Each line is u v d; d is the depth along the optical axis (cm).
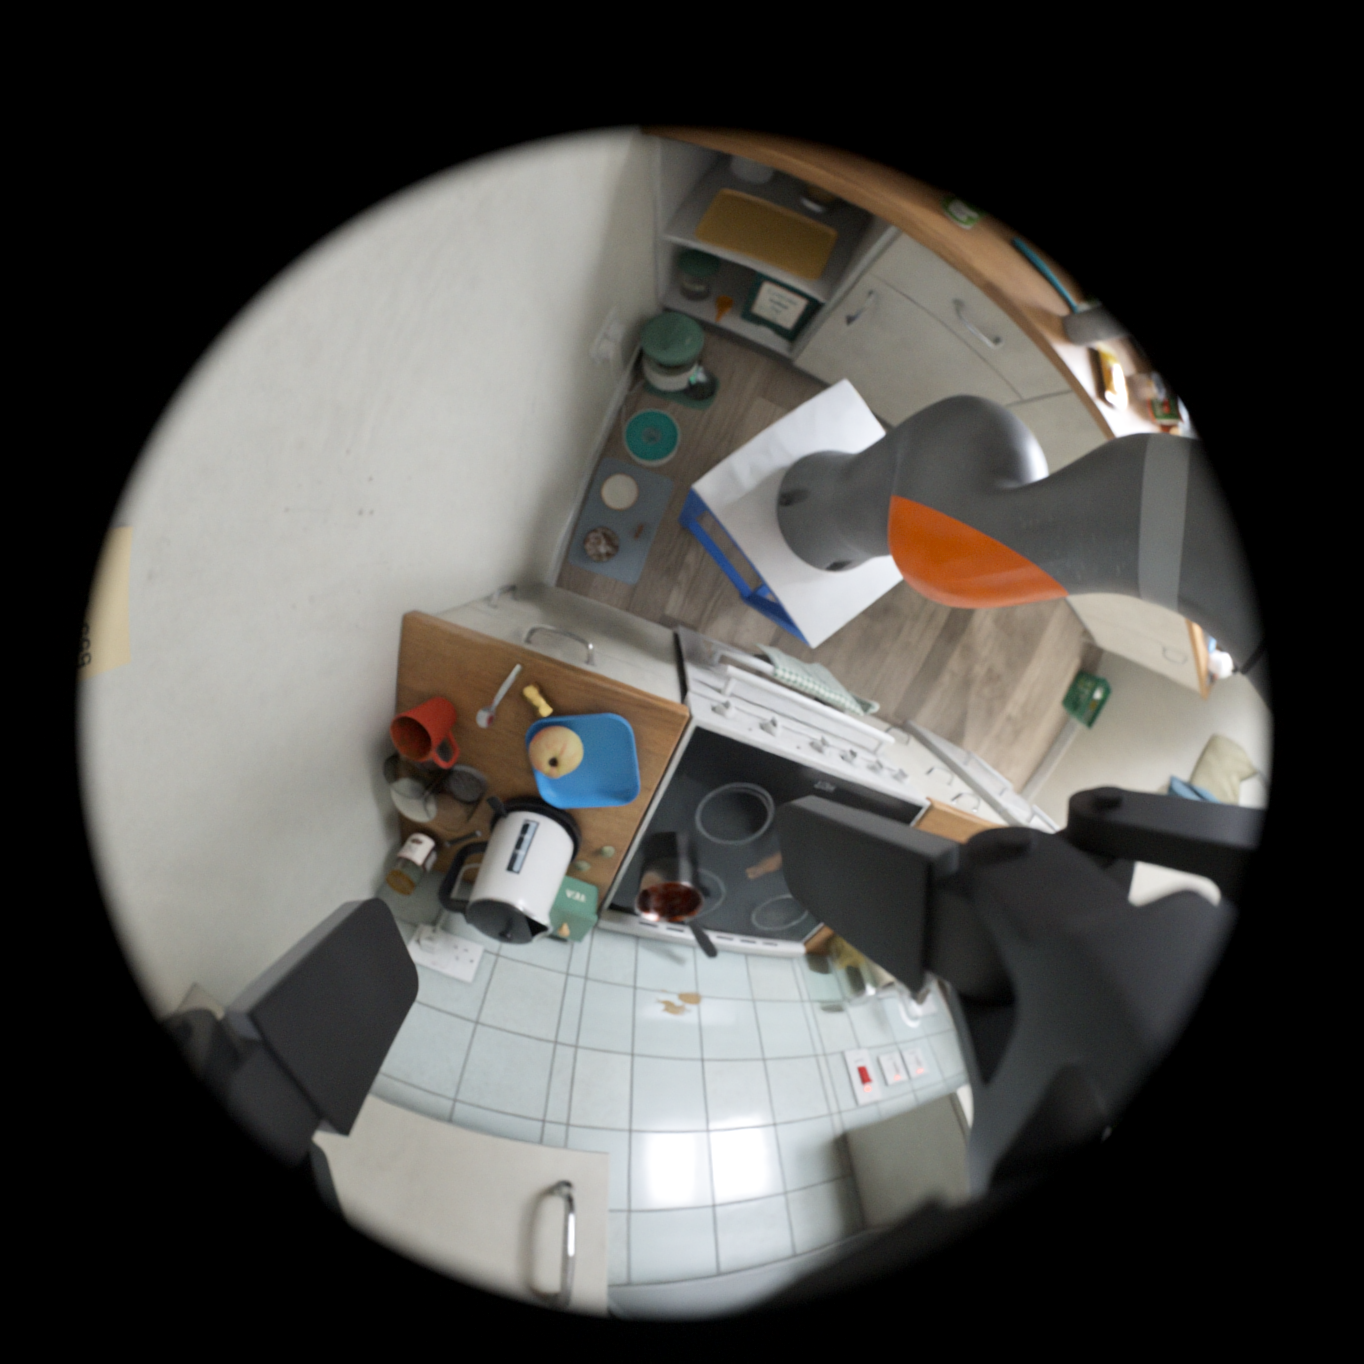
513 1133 34.6
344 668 38.5
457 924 64.6
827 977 87.0
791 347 82.0
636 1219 26.5
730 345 93.3
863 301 46.4
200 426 7.5
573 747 52.8
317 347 12.7
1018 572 21.8
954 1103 32.7
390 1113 17.2
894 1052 67.2
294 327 9.3
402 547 41.5
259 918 26.0
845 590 67.5
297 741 32.2
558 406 65.6
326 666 34.7
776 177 30.7
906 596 136.6
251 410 11.0
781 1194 33.4
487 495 58.3
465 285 21.7
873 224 32.0
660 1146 39.9
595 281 43.1
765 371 98.0
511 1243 10.5
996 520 21.2
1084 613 117.1
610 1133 40.1
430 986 50.8
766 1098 52.7
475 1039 46.5
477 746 58.7
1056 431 46.7
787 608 69.0
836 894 5.4
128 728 9.0
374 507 32.4
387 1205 8.9
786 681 93.5
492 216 15.1
